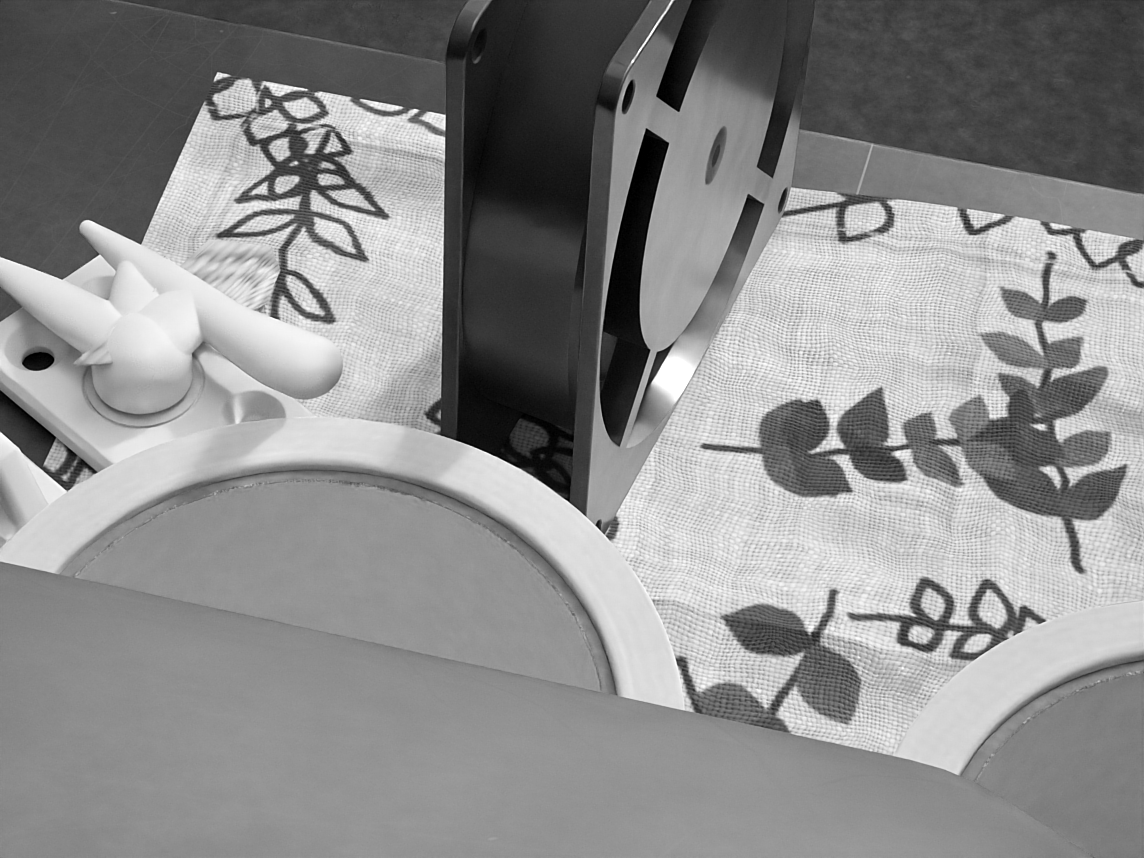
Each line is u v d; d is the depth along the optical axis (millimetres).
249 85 496
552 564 357
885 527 431
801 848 157
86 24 507
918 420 447
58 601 176
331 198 476
